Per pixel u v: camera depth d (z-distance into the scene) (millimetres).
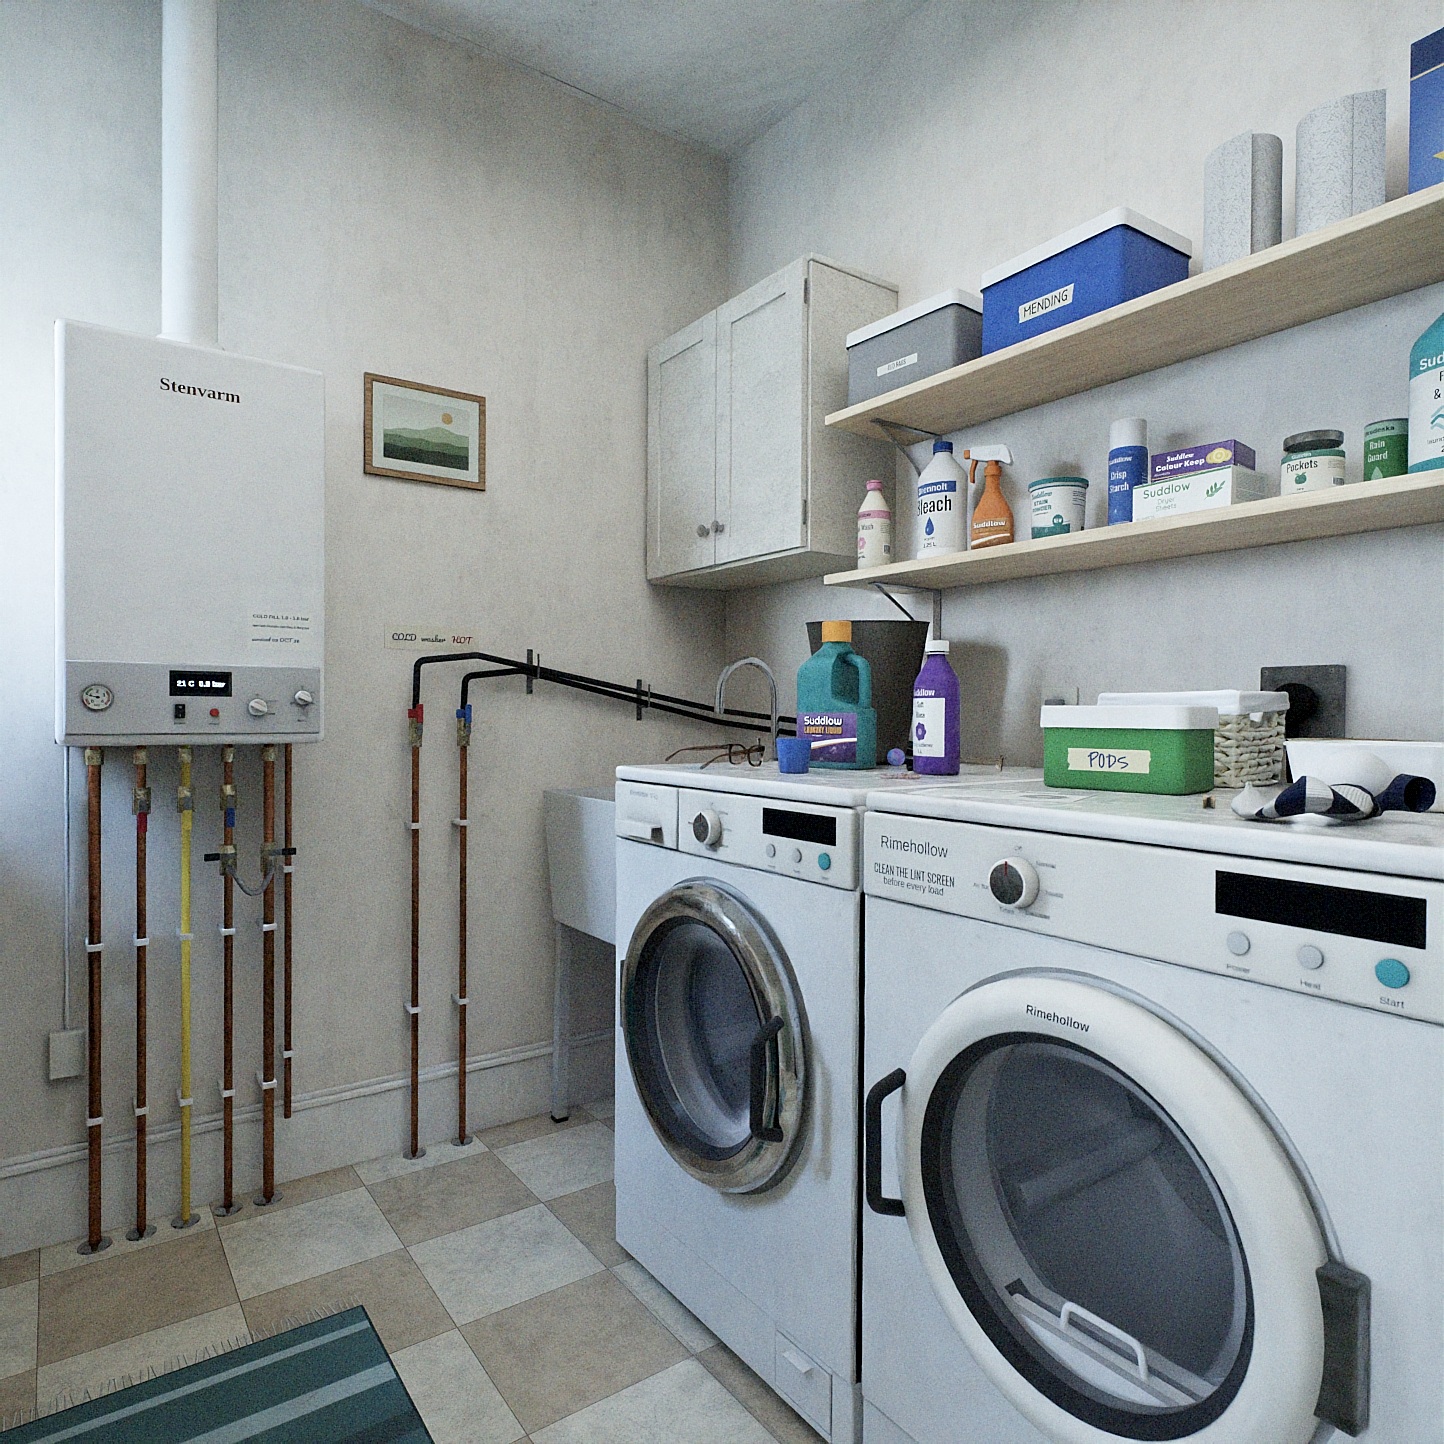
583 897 2288
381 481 2267
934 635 2190
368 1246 1887
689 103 2589
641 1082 1691
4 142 1836
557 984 2453
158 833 2002
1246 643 1621
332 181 2193
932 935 1192
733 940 1456
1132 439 1661
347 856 2230
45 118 1874
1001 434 2039
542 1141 2353
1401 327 1434
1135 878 962
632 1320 1662
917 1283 1213
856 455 2213
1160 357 1692
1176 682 1722
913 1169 1155
